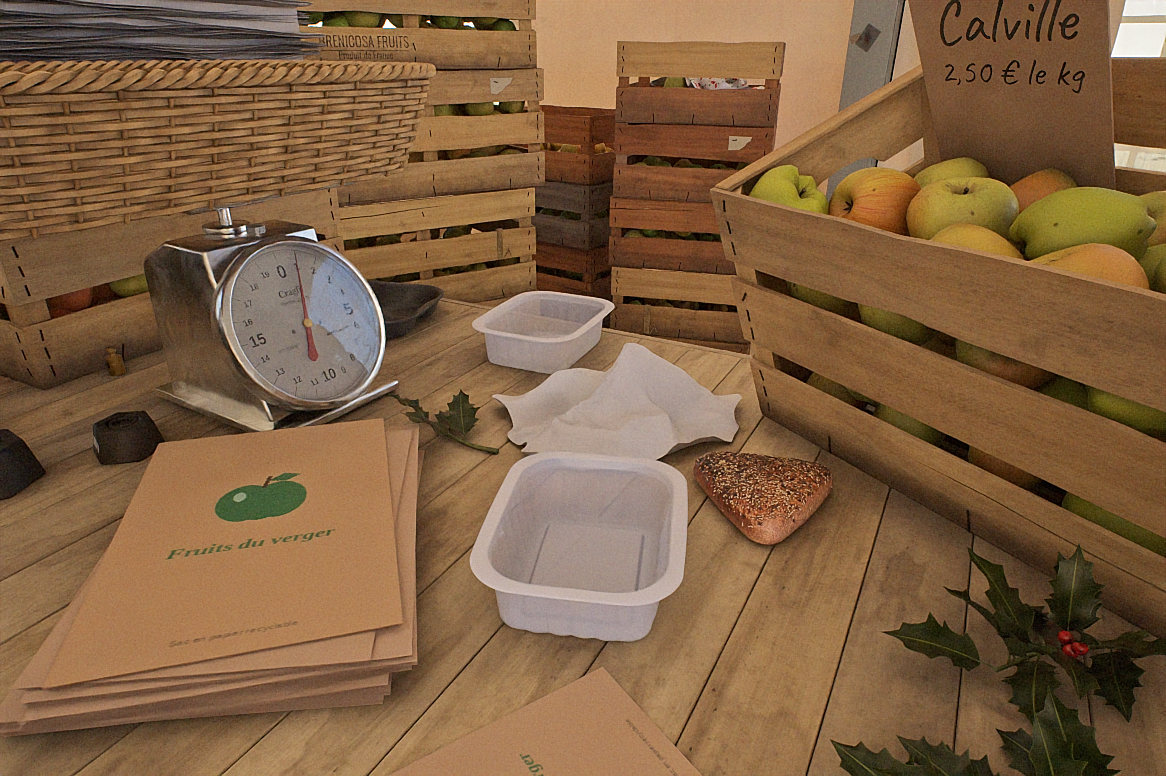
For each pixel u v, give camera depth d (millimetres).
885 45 1882
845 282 578
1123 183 656
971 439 555
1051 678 451
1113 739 433
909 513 643
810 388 706
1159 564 472
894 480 668
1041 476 516
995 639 506
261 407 753
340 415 792
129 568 516
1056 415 476
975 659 470
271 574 511
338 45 1479
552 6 2546
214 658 442
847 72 1960
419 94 750
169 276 758
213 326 713
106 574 510
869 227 529
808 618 523
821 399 697
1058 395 509
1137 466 446
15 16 773
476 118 1700
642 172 1946
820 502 637
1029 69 605
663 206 1973
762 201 614
